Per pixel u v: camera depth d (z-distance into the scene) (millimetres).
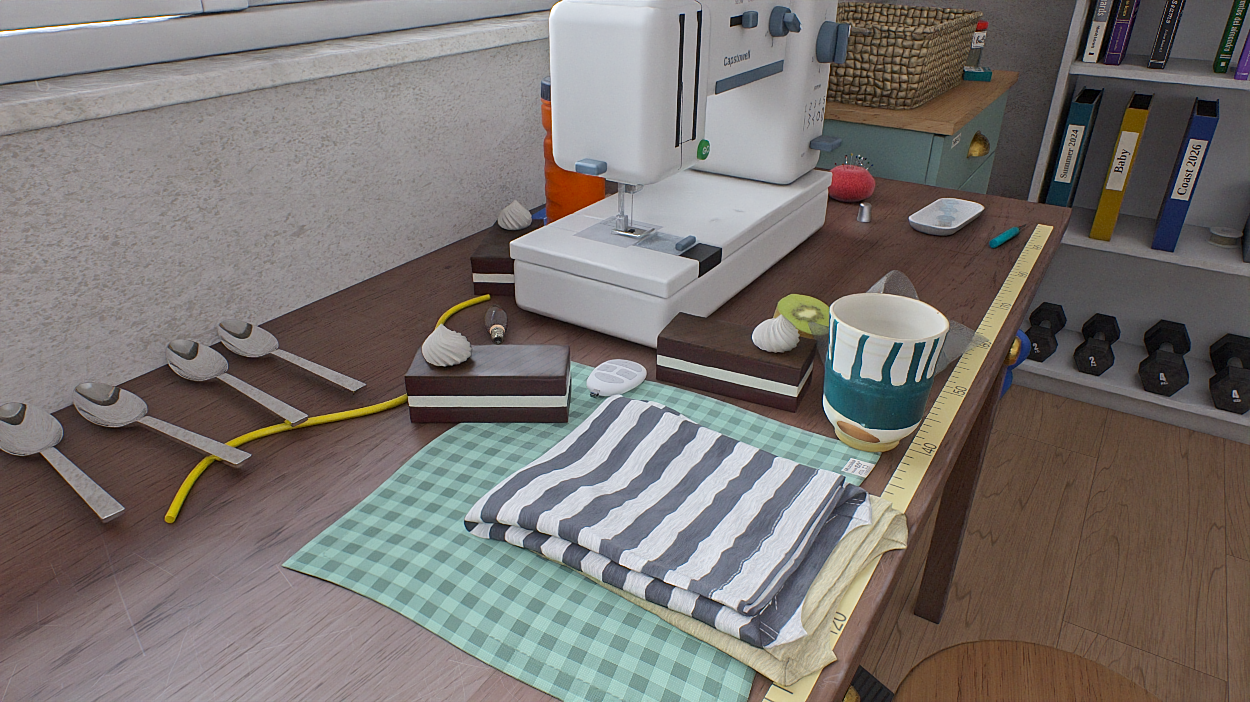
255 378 691
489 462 589
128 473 574
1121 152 1854
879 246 983
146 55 679
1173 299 2138
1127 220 2076
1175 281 2120
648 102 663
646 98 662
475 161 981
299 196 786
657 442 577
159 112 655
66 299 632
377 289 855
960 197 1158
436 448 603
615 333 745
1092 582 1540
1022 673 794
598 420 601
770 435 623
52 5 621
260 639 445
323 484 565
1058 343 2229
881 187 1196
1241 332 2086
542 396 621
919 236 1015
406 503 547
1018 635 1424
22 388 622
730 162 948
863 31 1329
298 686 418
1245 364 2039
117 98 603
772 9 810
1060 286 2272
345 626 454
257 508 542
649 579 455
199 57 718
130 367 689
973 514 1711
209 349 708
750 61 798
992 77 1673
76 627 451
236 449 578
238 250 746
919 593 1438
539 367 624
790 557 491
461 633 449
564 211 934
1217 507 1740
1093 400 2098
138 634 447
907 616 1460
